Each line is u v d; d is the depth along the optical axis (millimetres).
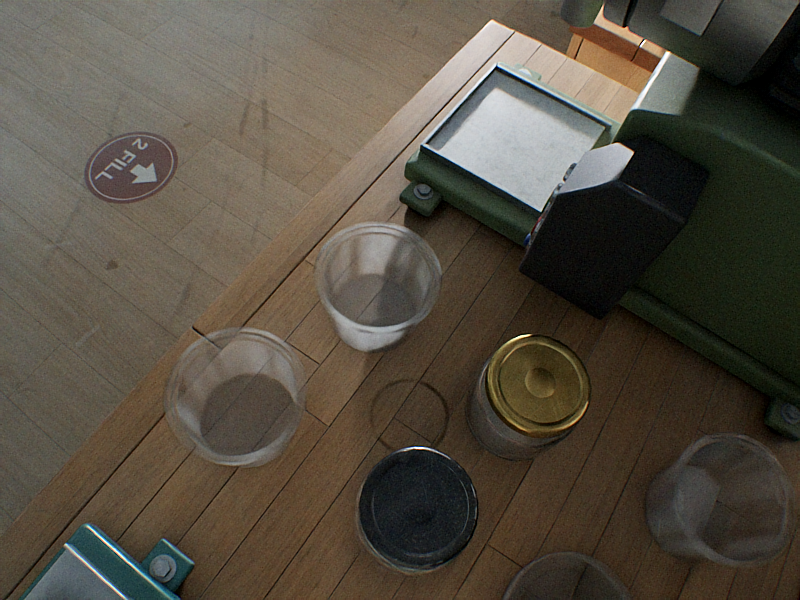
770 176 402
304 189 1701
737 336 540
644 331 602
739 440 552
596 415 554
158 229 1597
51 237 1558
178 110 1816
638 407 561
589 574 483
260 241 1604
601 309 529
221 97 1856
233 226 1621
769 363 539
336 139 1804
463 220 651
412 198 630
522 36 819
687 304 551
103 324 1449
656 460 536
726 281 500
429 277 612
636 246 446
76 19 2005
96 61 1903
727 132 401
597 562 488
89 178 1663
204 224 1617
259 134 1791
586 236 471
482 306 601
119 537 467
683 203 409
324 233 628
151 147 1735
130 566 426
